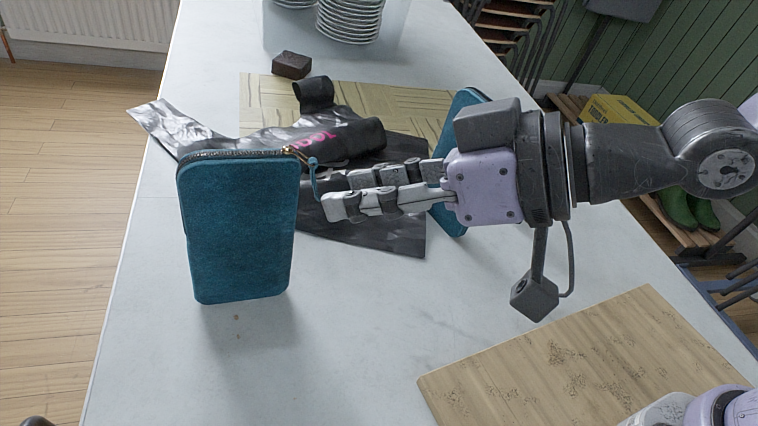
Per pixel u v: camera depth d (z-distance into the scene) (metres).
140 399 0.364
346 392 0.404
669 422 0.383
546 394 0.427
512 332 0.493
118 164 1.567
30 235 1.286
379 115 0.767
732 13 1.999
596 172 0.219
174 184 0.547
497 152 0.233
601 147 0.217
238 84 0.745
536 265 0.272
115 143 1.642
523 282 0.288
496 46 1.761
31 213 1.342
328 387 0.404
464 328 0.483
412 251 0.544
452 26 1.180
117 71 1.982
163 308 0.426
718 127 0.195
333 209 0.285
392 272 0.519
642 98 2.455
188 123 0.626
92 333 1.121
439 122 0.794
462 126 0.242
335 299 0.475
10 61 1.866
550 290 0.277
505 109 0.230
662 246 1.900
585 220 0.675
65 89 1.810
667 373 0.477
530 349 0.461
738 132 0.190
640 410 0.397
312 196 0.544
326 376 0.411
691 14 2.181
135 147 1.649
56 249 1.271
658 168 0.207
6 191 1.381
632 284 0.593
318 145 0.594
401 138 0.721
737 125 0.193
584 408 0.425
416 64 0.956
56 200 1.396
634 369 0.471
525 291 0.276
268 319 0.441
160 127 0.615
